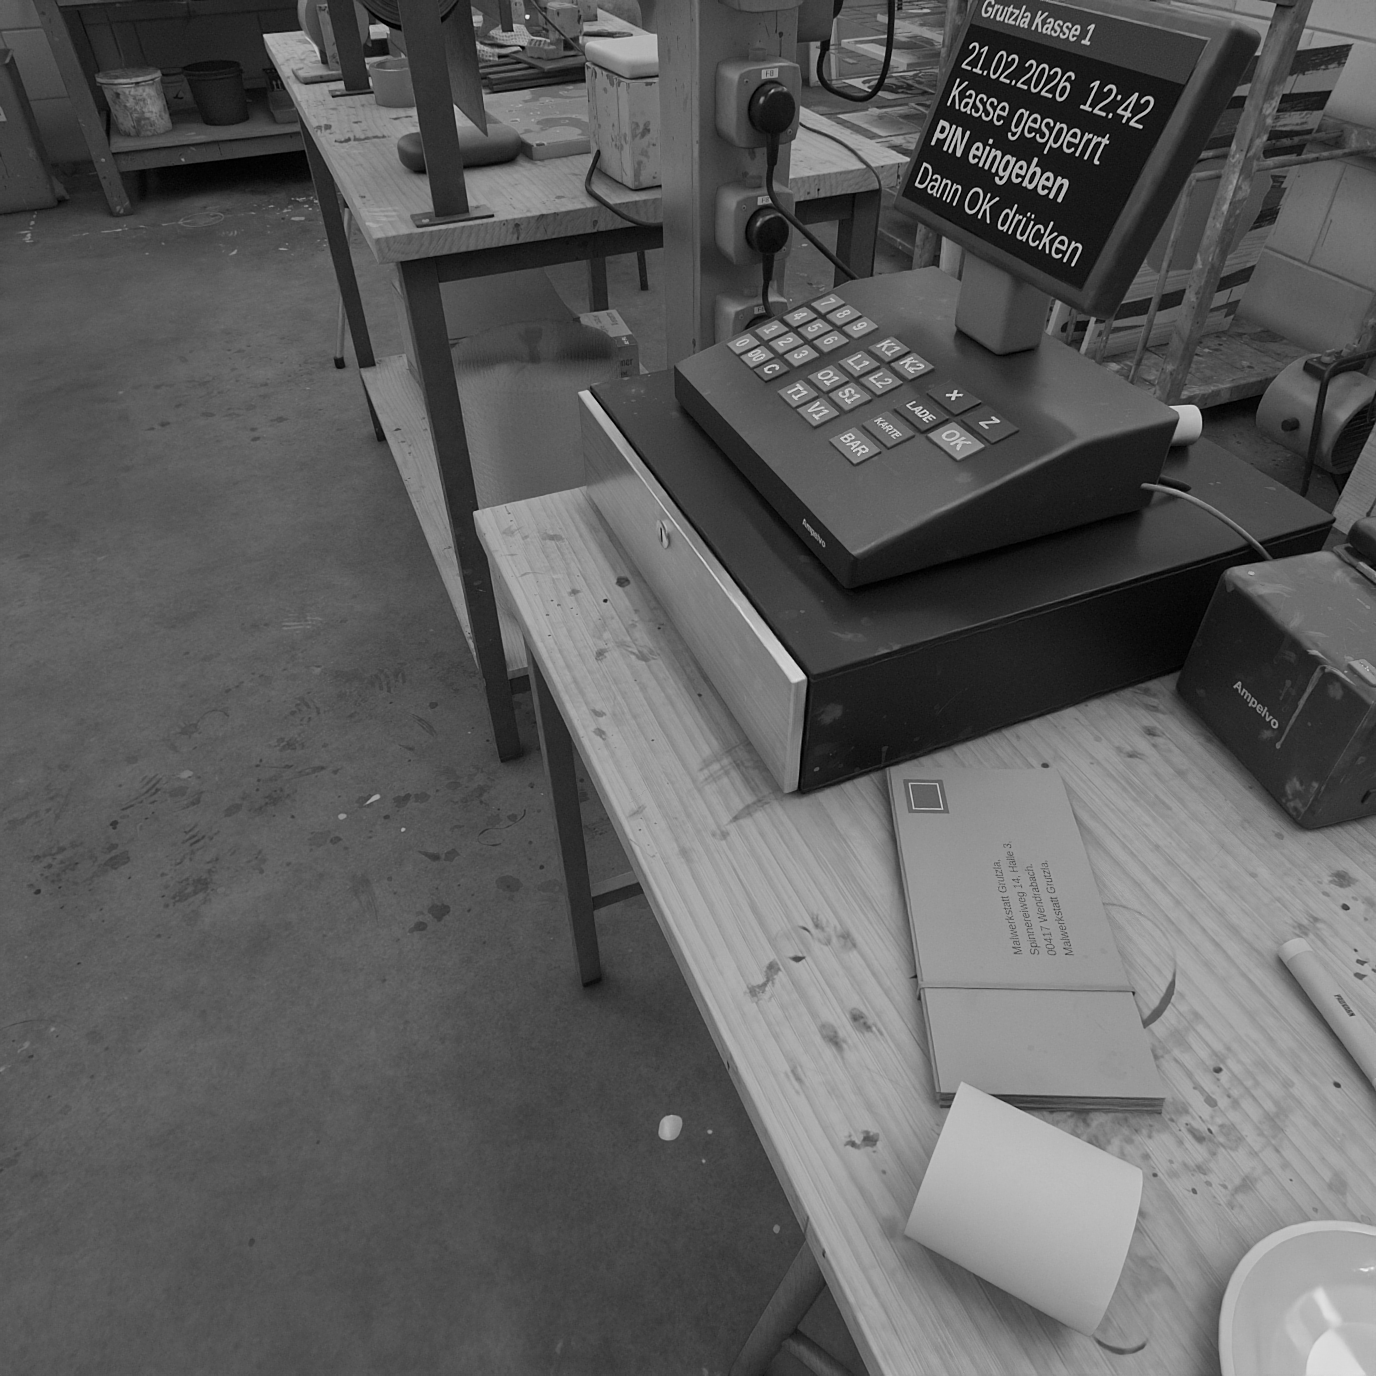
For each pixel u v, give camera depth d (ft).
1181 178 1.908
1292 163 7.516
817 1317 3.632
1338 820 2.064
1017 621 2.074
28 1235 3.873
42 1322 3.654
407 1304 3.681
